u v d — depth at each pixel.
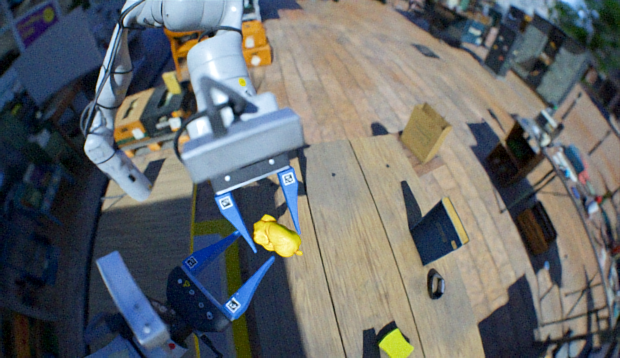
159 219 0.640
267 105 0.195
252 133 0.146
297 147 0.835
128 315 0.107
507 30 2.471
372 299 0.544
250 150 0.153
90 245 1.224
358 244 0.634
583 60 1.641
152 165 0.765
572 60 1.917
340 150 0.834
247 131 0.145
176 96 1.649
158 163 0.771
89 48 1.364
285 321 0.507
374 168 0.793
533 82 3.220
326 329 0.498
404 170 0.794
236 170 0.256
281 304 0.532
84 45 1.296
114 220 0.619
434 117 1.090
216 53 0.196
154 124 1.582
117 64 0.331
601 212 0.705
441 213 0.491
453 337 0.463
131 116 1.522
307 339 0.482
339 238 0.644
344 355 0.459
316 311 0.525
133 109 1.671
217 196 0.261
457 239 0.438
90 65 1.527
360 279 0.576
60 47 1.096
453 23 3.357
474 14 2.787
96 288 0.469
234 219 0.275
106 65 0.319
